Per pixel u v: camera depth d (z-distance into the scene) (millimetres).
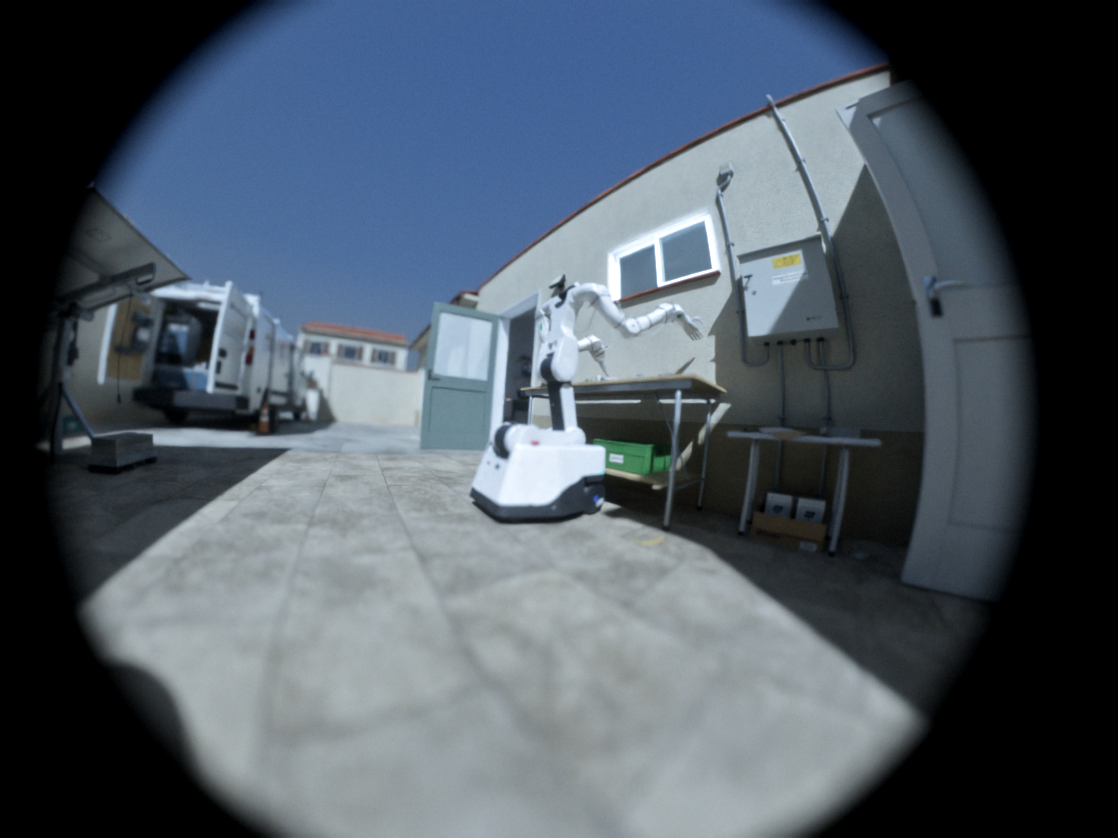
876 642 258
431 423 3440
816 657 302
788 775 115
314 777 120
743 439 1332
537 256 3196
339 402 7051
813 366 990
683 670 376
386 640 420
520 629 523
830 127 660
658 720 274
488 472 1301
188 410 2098
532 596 659
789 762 133
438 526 1075
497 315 3863
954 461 309
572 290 1444
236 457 1486
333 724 207
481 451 3664
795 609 474
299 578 527
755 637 421
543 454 1221
